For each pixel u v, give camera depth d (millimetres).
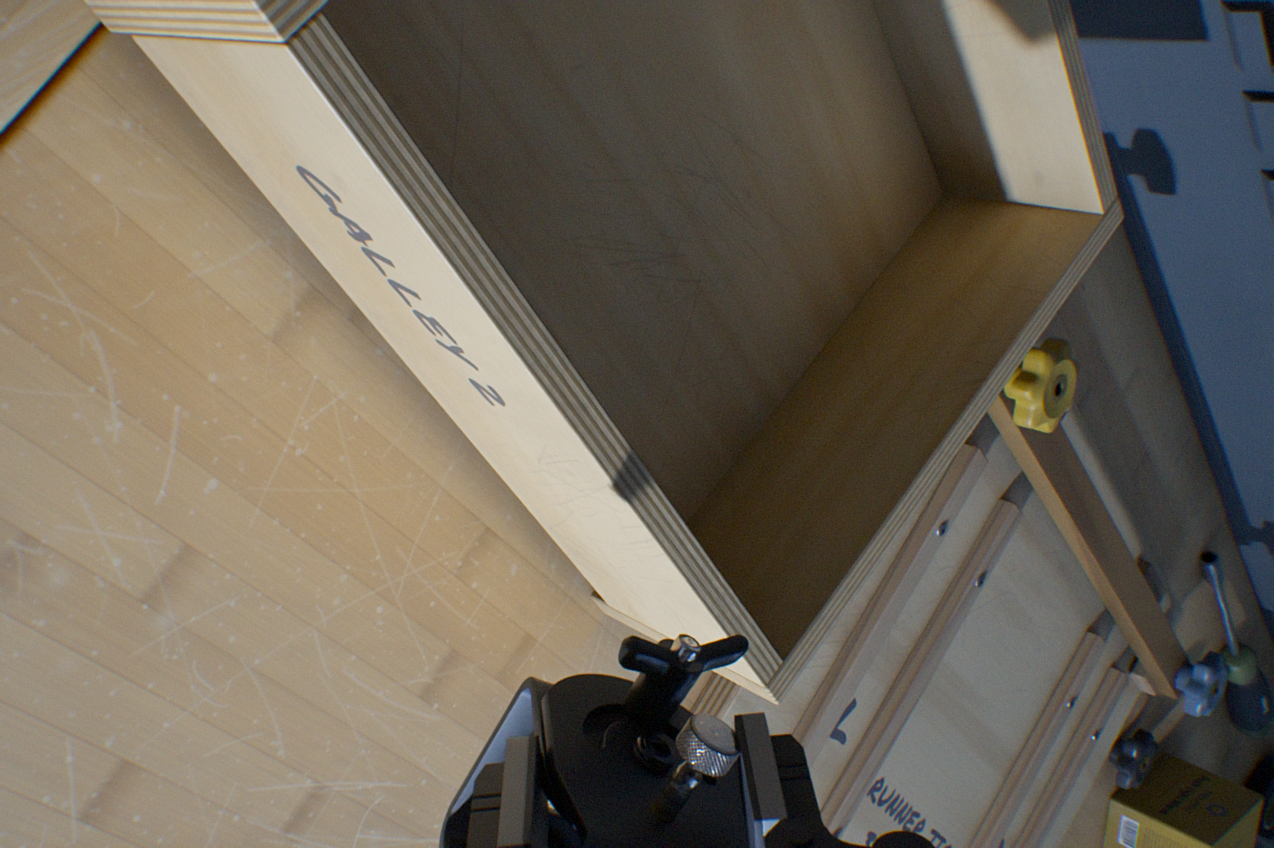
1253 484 865
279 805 423
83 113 325
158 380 356
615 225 432
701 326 474
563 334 429
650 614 453
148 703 381
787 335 509
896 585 598
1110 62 606
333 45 265
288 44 259
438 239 295
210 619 387
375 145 278
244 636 397
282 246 371
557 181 411
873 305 530
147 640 375
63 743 366
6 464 335
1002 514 653
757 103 463
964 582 644
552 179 409
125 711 376
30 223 323
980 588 651
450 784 474
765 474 496
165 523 369
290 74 268
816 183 497
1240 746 1092
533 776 261
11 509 338
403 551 430
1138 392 778
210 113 323
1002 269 509
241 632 396
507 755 268
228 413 374
